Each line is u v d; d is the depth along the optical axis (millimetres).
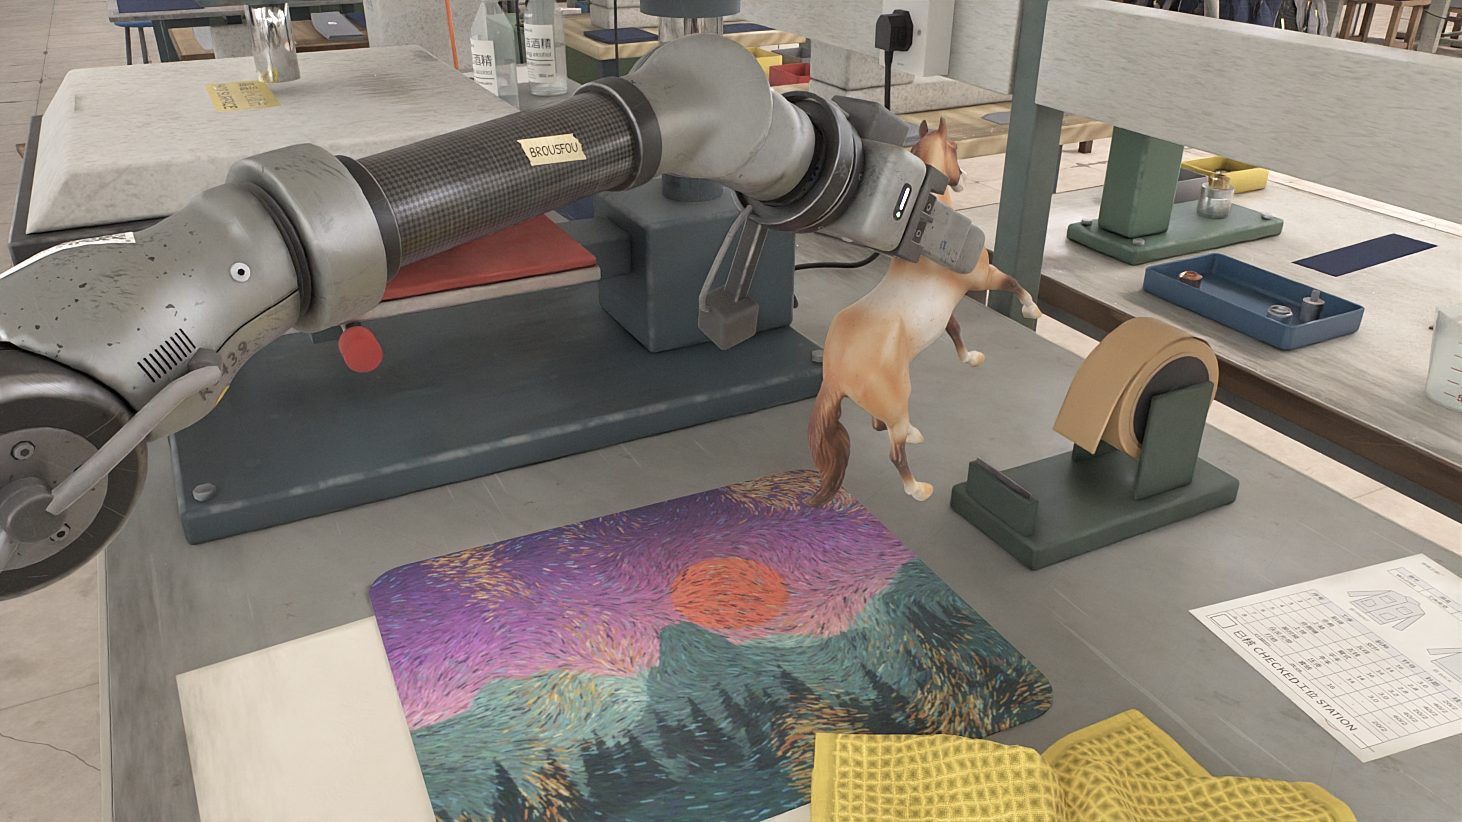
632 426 961
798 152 527
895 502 883
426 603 763
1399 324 1206
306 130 766
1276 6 5572
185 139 742
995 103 1957
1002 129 1785
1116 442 832
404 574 793
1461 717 670
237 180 368
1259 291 1283
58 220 686
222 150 717
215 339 338
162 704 677
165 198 708
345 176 361
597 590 777
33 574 321
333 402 969
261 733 655
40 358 307
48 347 307
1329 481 2360
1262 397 1091
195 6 2319
